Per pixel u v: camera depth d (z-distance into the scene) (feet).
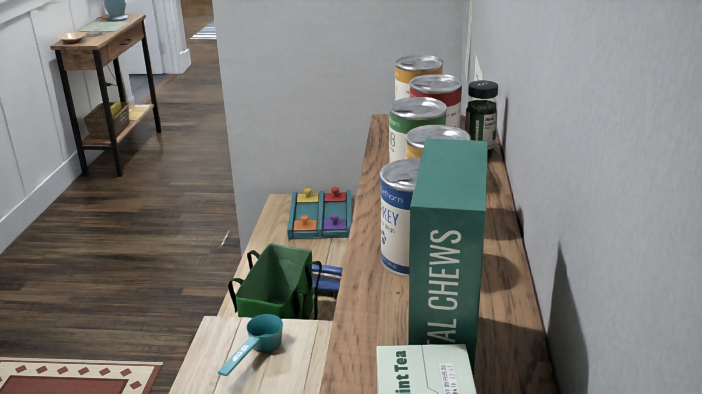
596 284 1.630
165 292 10.222
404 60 3.706
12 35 11.569
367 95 7.504
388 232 2.479
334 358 2.138
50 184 12.785
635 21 1.374
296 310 5.356
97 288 10.353
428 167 1.873
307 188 7.689
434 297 1.792
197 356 4.456
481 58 4.845
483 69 4.674
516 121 3.031
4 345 9.231
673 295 1.141
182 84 18.811
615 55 1.510
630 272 1.373
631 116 1.387
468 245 1.705
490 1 4.291
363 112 7.598
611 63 1.541
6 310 9.920
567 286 1.942
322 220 7.228
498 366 2.089
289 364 4.369
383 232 2.516
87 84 14.149
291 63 7.415
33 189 12.296
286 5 7.137
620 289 1.438
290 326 4.706
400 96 3.645
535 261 2.473
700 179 1.042
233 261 10.924
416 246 1.732
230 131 7.842
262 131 7.808
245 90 7.601
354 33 7.208
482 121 3.346
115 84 15.517
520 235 2.761
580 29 1.848
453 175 1.827
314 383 4.212
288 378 4.256
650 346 1.248
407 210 2.388
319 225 7.122
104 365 8.816
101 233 11.796
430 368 1.726
